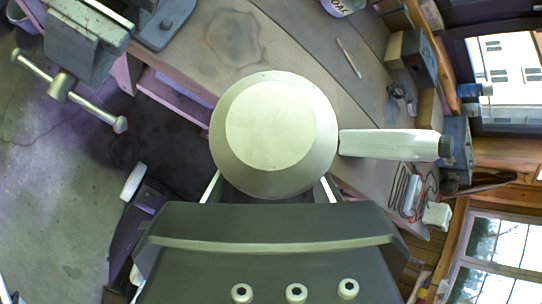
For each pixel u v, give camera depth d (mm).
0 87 494
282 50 419
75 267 765
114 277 769
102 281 850
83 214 823
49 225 700
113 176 923
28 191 634
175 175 1109
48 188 710
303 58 449
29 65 142
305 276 59
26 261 575
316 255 67
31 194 645
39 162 681
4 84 509
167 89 886
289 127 114
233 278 59
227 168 121
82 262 795
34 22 433
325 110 122
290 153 112
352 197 929
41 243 657
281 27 418
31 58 600
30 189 643
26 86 605
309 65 459
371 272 58
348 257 65
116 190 932
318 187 140
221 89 356
